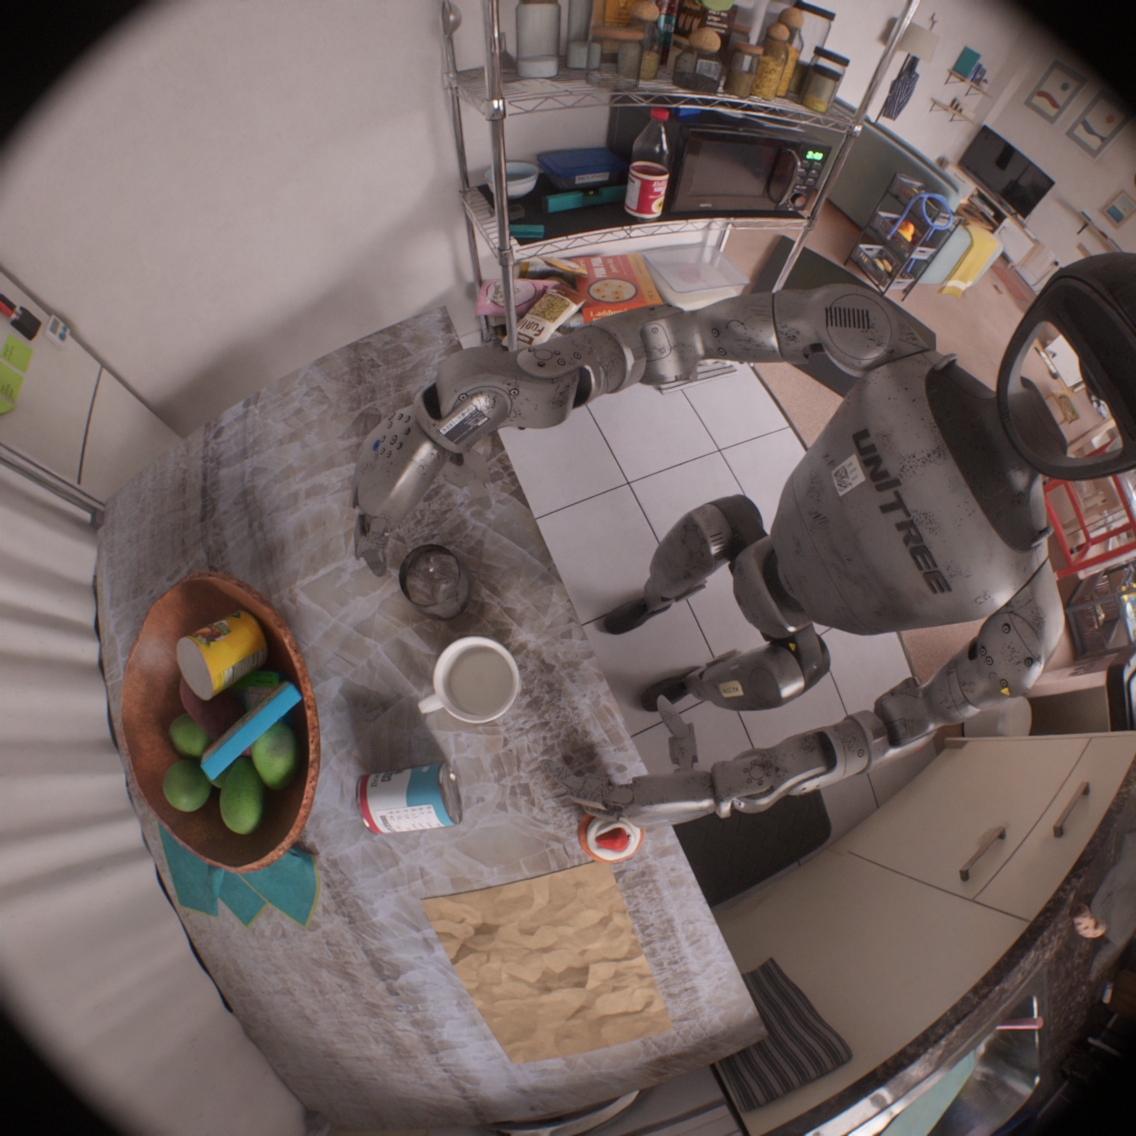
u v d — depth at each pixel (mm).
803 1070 352
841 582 395
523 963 467
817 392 1591
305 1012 403
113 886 326
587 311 1128
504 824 520
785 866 1160
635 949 479
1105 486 1202
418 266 1068
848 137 601
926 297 1896
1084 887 325
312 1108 326
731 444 1501
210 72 274
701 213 852
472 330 1424
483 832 516
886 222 1427
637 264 1201
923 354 258
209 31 211
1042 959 295
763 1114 314
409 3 327
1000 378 173
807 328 305
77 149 228
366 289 1055
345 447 633
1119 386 97
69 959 186
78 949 207
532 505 1412
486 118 464
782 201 796
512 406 322
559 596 594
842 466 330
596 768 544
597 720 558
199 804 404
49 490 431
